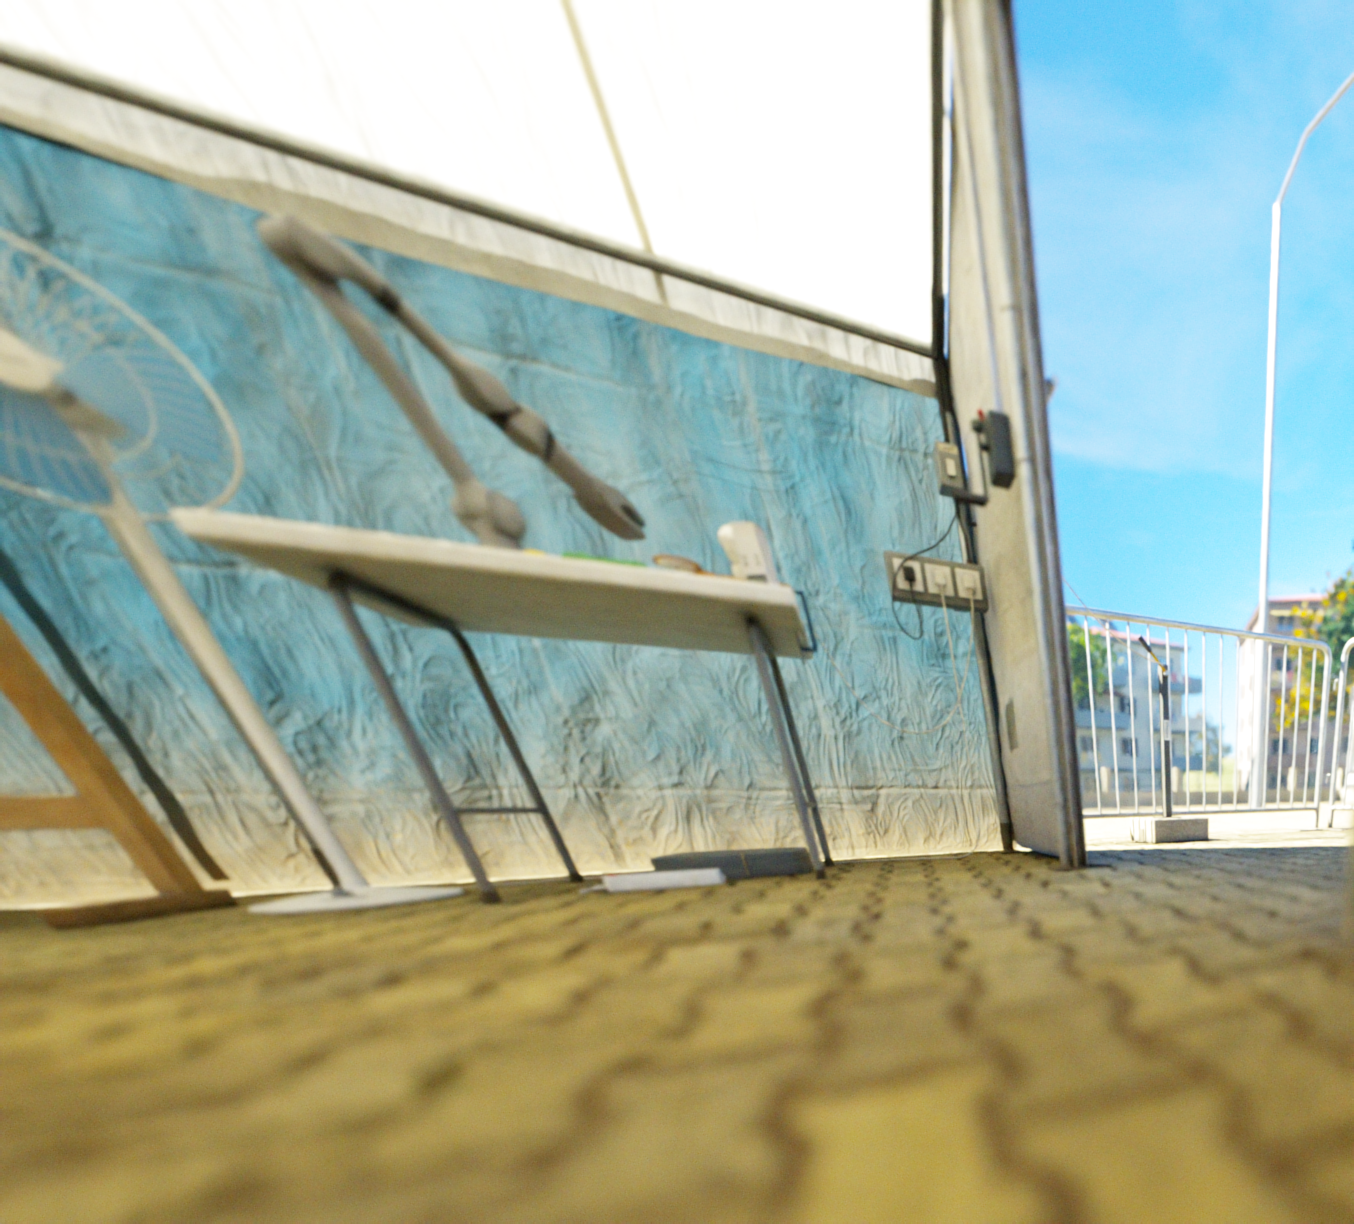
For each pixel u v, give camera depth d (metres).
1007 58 1.131
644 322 1.569
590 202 1.405
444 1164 0.332
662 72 1.261
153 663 1.392
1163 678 2.668
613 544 1.685
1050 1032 0.498
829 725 2.092
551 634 1.549
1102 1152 0.325
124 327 1.245
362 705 1.577
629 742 1.850
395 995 0.652
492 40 1.176
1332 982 0.615
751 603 1.357
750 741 2.003
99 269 1.212
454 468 1.146
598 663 1.758
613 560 1.272
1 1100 0.420
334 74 1.172
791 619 1.476
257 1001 0.643
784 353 1.695
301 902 1.284
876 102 1.374
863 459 1.876
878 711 2.153
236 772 1.507
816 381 1.771
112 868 1.467
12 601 1.292
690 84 1.285
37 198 1.161
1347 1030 0.487
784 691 1.806
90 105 1.136
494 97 1.238
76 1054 0.503
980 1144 0.338
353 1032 0.541
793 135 1.388
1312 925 0.909
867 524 1.943
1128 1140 0.336
